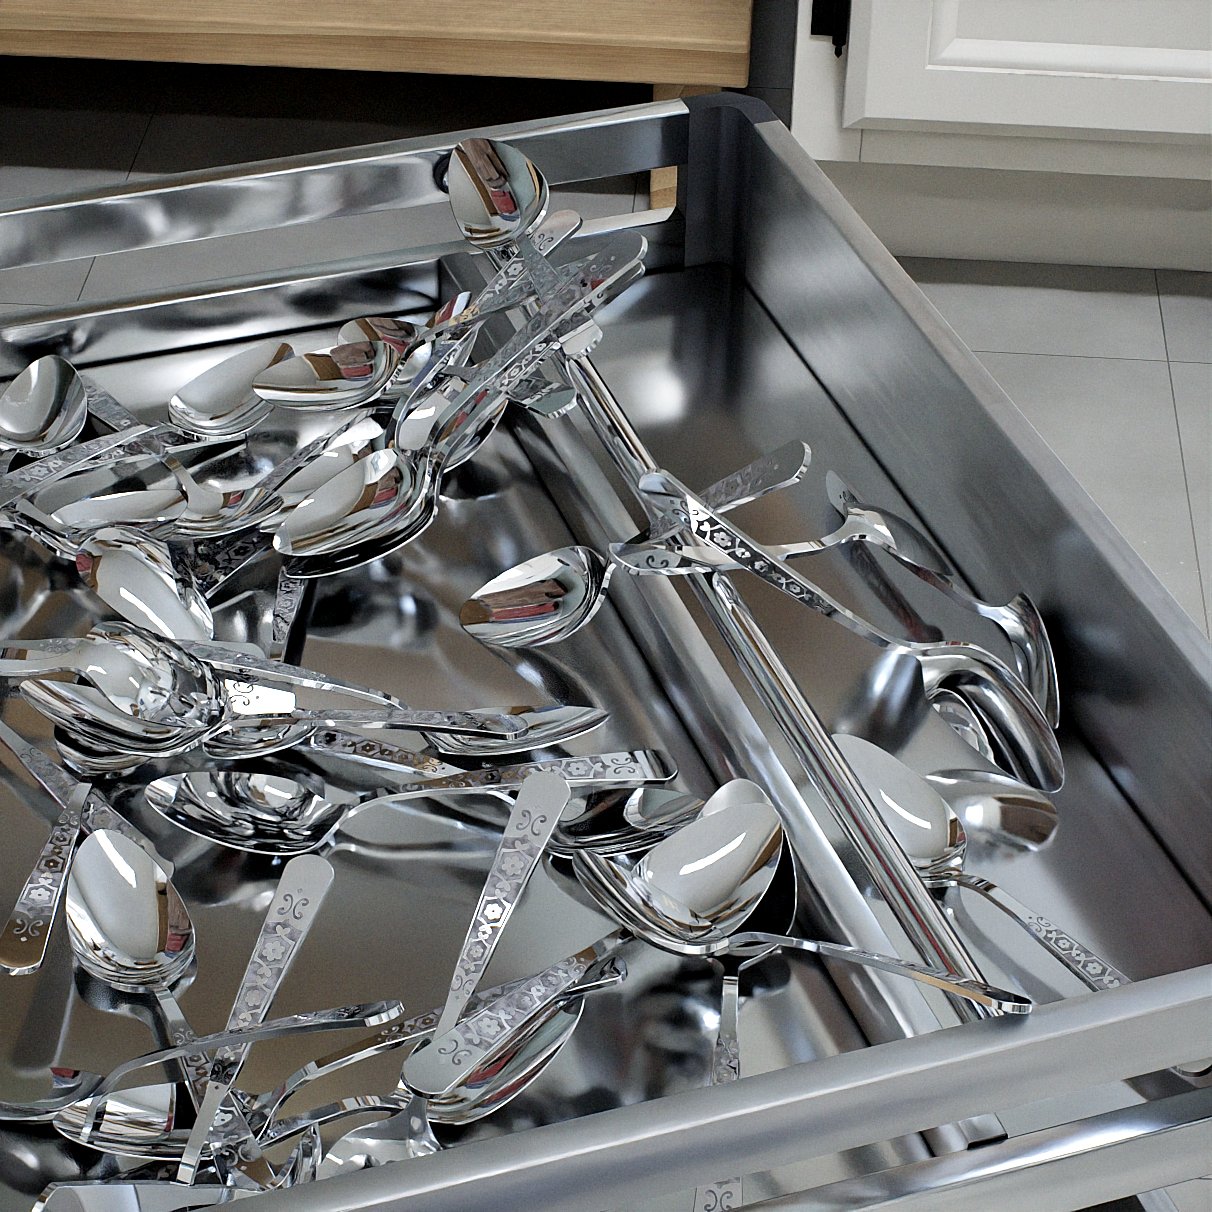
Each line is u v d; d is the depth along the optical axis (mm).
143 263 1763
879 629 869
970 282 1761
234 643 852
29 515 889
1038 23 1595
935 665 815
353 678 847
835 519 912
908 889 701
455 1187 621
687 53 1721
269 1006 694
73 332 965
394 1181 620
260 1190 646
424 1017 710
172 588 860
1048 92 1610
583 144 988
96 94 1930
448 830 796
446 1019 703
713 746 811
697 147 1003
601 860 754
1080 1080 669
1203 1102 697
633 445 846
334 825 791
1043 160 1656
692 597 880
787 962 759
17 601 873
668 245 1022
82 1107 690
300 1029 660
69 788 795
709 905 755
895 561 895
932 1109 657
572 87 1947
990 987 668
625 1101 720
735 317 1003
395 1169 623
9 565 887
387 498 882
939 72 1608
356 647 858
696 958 721
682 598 879
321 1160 703
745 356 984
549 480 917
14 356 963
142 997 745
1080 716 830
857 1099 647
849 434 949
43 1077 723
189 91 1935
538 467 926
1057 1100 722
